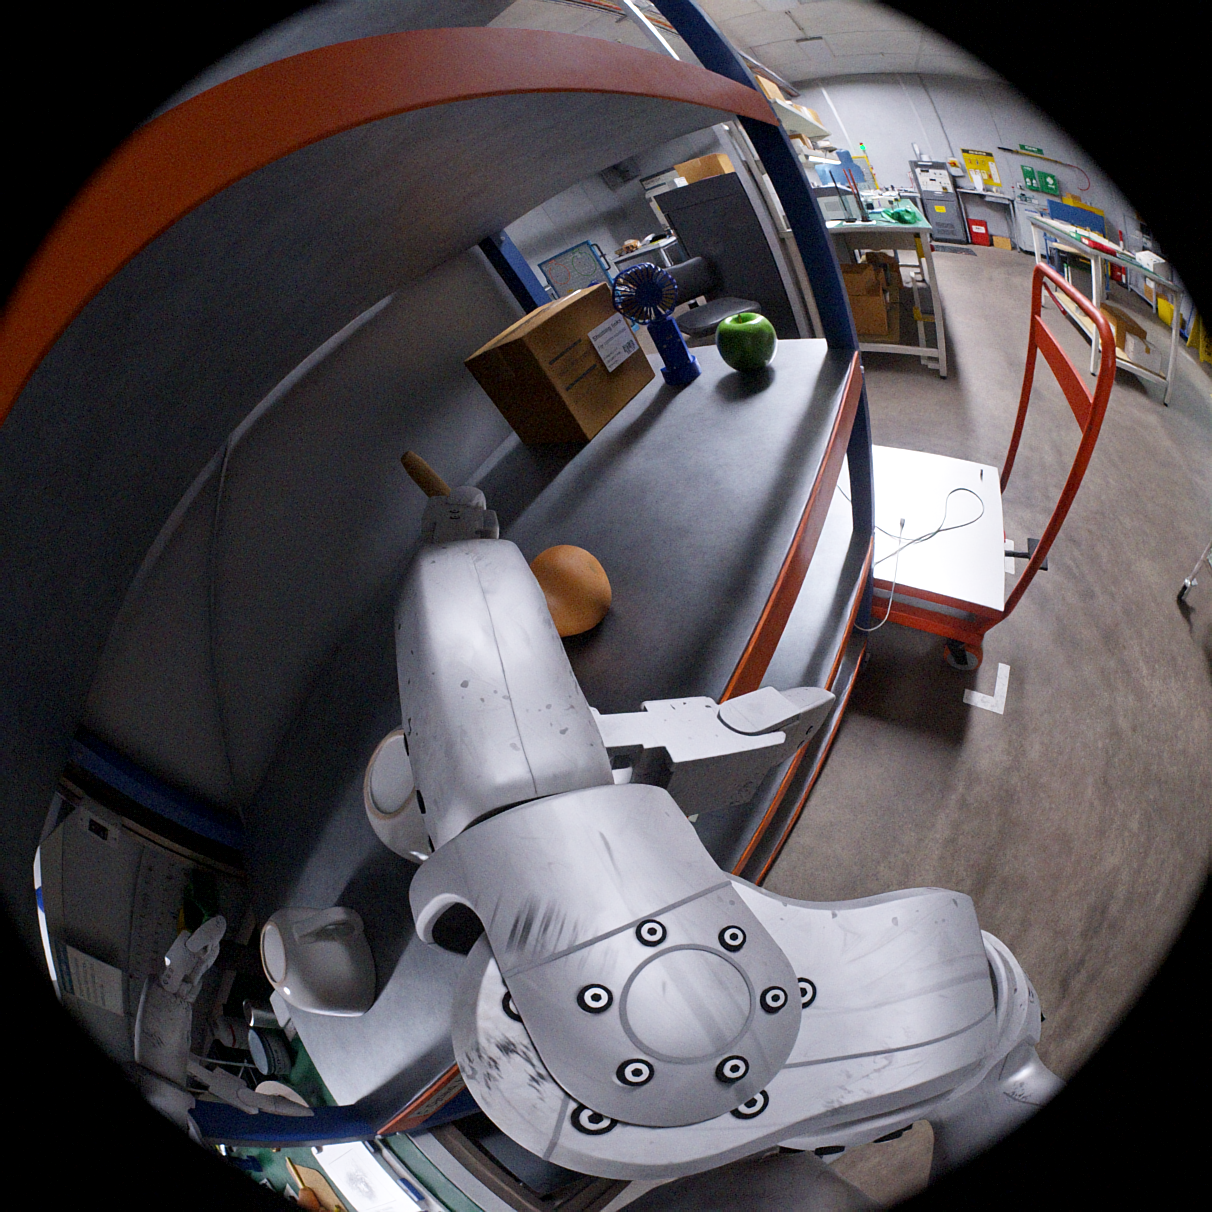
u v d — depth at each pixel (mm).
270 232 82
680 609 303
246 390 276
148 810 310
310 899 294
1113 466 643
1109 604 559
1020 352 1192
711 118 193
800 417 363
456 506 148
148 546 291
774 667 609
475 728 70
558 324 434
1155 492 440
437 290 517
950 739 768
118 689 284
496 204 303
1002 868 494
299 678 525
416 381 553
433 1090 132
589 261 2848
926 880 608
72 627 127
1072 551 720
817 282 344
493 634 82
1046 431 938
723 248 1577
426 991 196
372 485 554
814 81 1439
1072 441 829
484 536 140
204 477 356
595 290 447
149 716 328
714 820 519
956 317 1627
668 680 274
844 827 807
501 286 594
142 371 77
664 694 269
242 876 405
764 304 1771
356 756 387
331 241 141
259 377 282
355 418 503
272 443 421
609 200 5140
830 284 336
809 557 319
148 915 234
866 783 840
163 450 170
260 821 420
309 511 491
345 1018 190
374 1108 114
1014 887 441
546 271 3136
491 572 98
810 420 354
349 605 571
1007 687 726
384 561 600
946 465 831
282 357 297
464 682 74
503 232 506
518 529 477
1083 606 635
